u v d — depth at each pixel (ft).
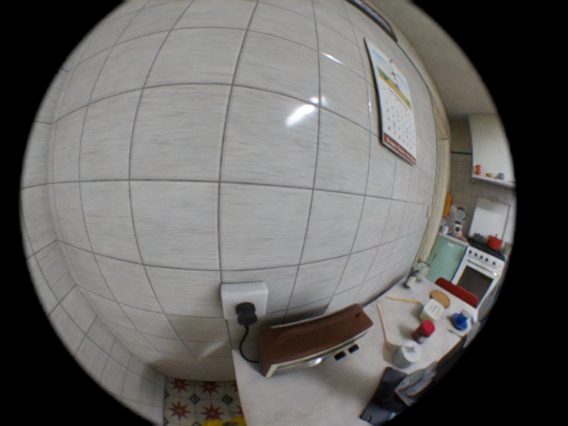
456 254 1.872
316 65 0.579
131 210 0.505
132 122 0.413
